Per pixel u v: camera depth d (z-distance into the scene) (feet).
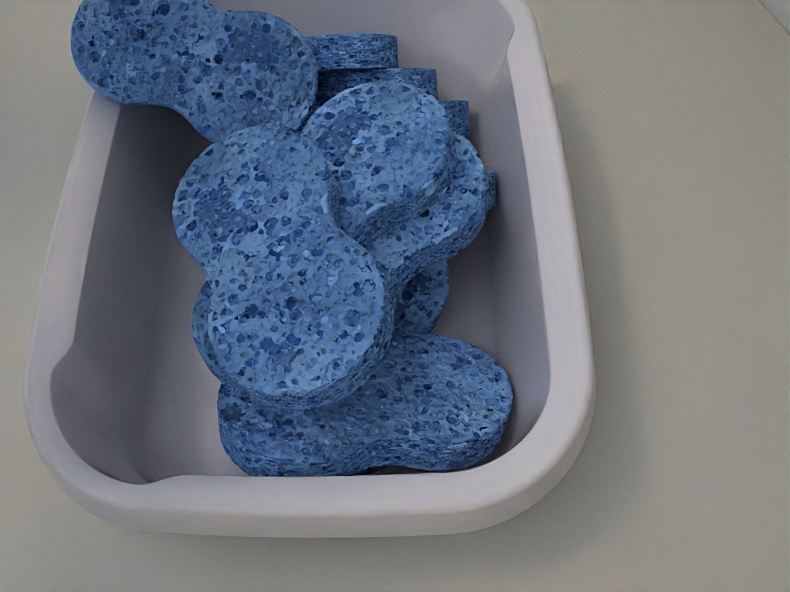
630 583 1.422
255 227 1.232
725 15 2.204
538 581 1.430
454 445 1.250
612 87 2.032
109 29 1.364
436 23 1.731
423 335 1.441
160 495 1.077
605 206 1.841
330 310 1.134
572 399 1.140
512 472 1.090
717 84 2.050
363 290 1.149
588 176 1.884
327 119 1.381
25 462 1.540
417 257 1.329
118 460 1.300
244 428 1.217
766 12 2.226
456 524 1.085
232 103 1.450
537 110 1.419
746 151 1.932
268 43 1.440
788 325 1.685
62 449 1.114
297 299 1.152
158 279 1.614
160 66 1.401
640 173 1.890
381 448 1.253
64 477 1.082
